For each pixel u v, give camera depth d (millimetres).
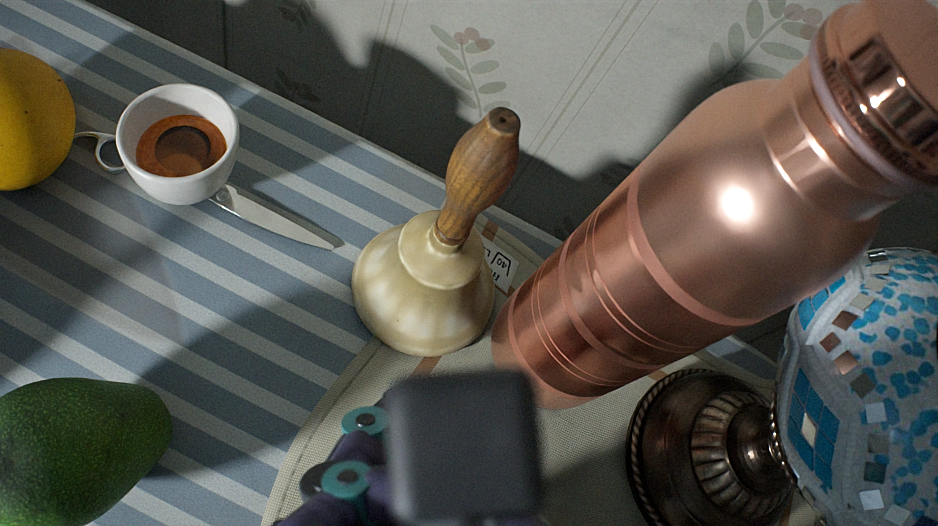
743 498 324
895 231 398
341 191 377
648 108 399
